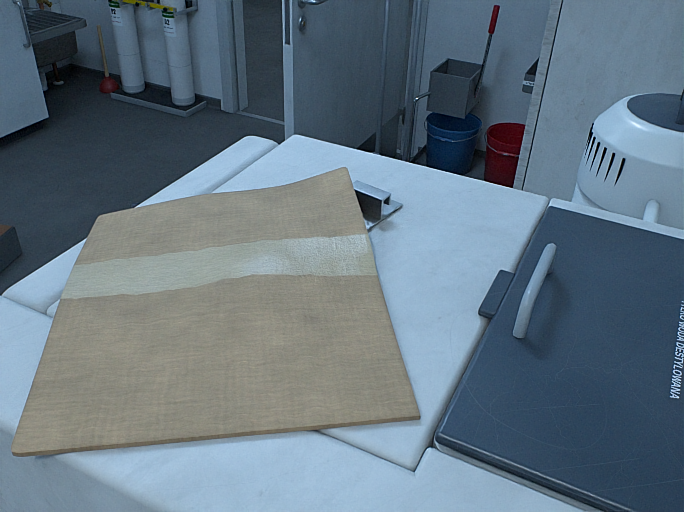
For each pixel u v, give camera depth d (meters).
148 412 0.405
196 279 0.510
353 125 3.025
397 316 0.495
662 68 1.065
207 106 4.147
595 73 1.115
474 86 3.031
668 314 0.496
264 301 0.484
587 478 0.371
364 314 0.486
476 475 0.380
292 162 0.699
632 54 1.074
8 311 0.484
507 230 0.602
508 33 3.099
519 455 0.383
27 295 0.520
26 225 2.952
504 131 3.208
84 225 2.969
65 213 3.047
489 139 3.066
